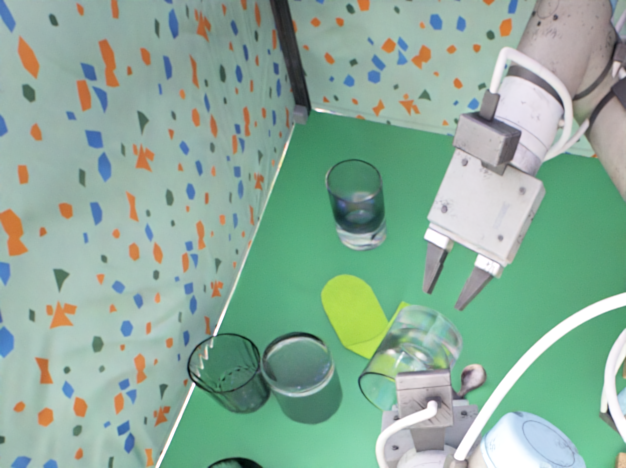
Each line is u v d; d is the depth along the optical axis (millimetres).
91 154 592
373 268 919
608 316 893
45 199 548
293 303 888
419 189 986
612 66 562
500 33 886
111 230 628
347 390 831
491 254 578
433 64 940
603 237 954
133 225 659
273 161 970
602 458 798
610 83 571
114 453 689
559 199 984
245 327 868
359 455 791
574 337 877
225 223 845
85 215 593
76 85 569
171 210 720
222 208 832
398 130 1035
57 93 550
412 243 941
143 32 646
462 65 932
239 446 792
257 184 925
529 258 935
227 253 862
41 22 531
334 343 862
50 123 546
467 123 483
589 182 999
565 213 972
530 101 530
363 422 811
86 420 636
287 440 797
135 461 730
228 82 811
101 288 625
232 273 885
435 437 457
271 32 914
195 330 809
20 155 521
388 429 431
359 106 1024
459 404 550
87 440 643
